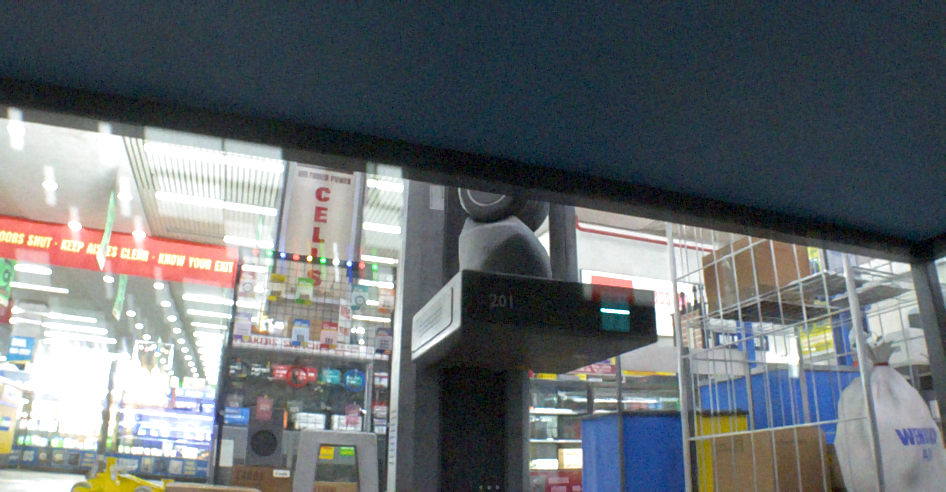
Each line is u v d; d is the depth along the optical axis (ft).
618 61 2.117
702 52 2.052
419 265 3.673
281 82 2.233
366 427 17.162
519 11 1.889
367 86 2.268
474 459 3.389
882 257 3.660
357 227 21.046
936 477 5.426
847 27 1.885
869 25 1.868
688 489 6.906
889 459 5.390
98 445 11.662
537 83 2.250
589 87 2.268
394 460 3.353
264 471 12.009
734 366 9.605
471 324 2.630
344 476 16.410
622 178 2.963
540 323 2.733
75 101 2.198
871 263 45.704
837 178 2.915
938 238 3.623
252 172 33.081
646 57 2.091
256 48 2.042
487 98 2.344
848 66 2.078
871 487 5.367
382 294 13.563
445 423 3.405
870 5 1.781
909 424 5.505
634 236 39.297
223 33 1.961
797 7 1.815
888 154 2.671
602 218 38.428
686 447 7.079
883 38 1.923
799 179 2.936
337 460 16.487
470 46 2.053
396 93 2.313
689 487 6.913
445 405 3.440
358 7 1.868
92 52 2.019
